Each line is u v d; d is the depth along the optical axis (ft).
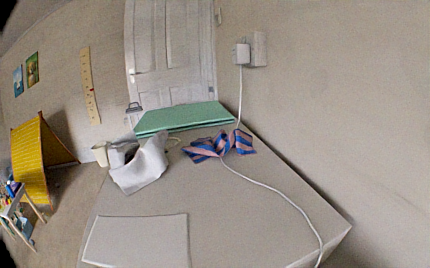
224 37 2.113
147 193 0.795
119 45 4.290
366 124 0.542
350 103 0.603
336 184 0.744
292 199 0.768
